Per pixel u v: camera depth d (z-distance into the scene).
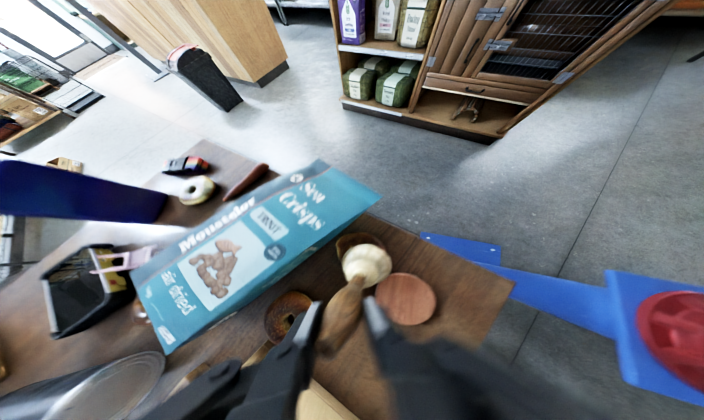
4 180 0.201
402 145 1.178
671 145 0.906
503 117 1.004
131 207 0.311
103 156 1.686
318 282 0.254
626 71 1.140
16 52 2.262
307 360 0.054
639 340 0.222
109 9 1.674
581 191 0.883
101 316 0.266
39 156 1.878
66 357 0.267
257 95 1.702
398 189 1.048
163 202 0.360
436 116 1.086
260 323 0.244
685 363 0.198
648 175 0.865
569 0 0.640
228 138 1.500
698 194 0.799
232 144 1.459
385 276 0.196
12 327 0.303
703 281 0.679
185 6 1.165
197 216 0.339
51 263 0.348
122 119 1.926
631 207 0.820
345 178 0.262
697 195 0.798
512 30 0.774
